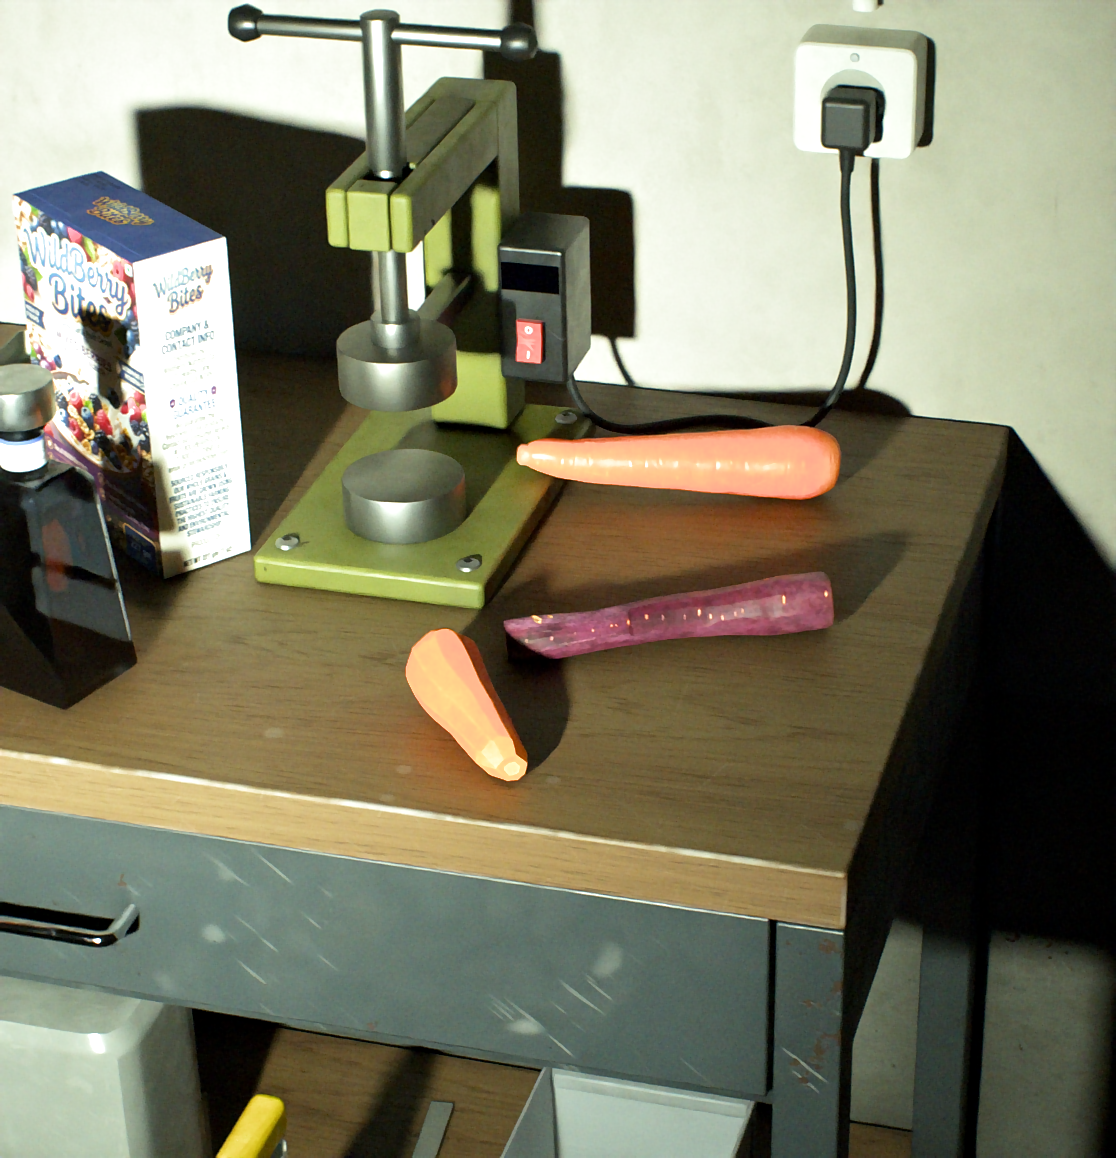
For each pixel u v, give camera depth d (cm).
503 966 151.2
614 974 149.4
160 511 167.0
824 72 173.9
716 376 189.9
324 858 151.1
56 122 194.7
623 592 166.9
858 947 152.4
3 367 152.6
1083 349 181.7
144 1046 192.5
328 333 196.6
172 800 151.3
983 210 179.2
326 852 150.2
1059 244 178.9
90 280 164.3
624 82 181.9
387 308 164.7
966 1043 205.5
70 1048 190.5
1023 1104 211.0
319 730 154.3
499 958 151.0
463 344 179.1
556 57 182.4
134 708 156.7
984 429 184.7
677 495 177.5
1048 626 191.8
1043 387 183.7
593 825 145.8
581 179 185.9
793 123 176.1
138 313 160.9
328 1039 225.0
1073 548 188.5
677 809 146.9
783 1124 150.2
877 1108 214.9
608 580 168.2
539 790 148.7
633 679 158.3
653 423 185.1
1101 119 174.3
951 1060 205.9
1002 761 197.7
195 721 155.4
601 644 159.8
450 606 165.9
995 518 184.6
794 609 160.3
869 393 187.4
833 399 181.6
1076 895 201.1
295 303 196.2
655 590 167.0
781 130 180.5
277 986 156.2
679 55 180.0
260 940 155.0
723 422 185.9
